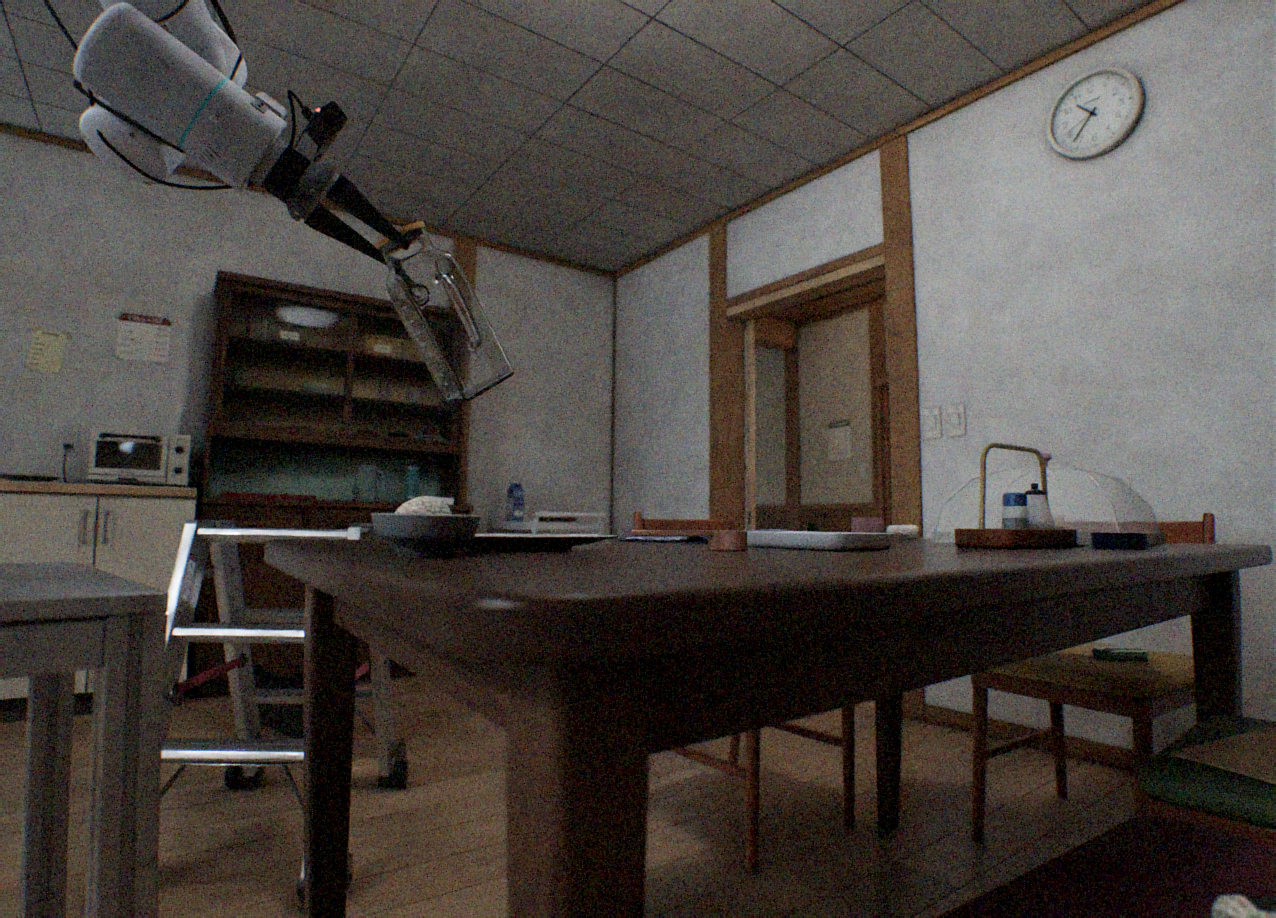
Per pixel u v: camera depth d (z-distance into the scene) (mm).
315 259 3633
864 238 3076
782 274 3487
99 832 462
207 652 2841
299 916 1274
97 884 459
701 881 1454
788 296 3452
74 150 3014
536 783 374
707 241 3997
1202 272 2005
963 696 2558
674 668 447
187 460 2904
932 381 2759
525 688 391
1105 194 2245
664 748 438
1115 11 2173
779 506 5915
